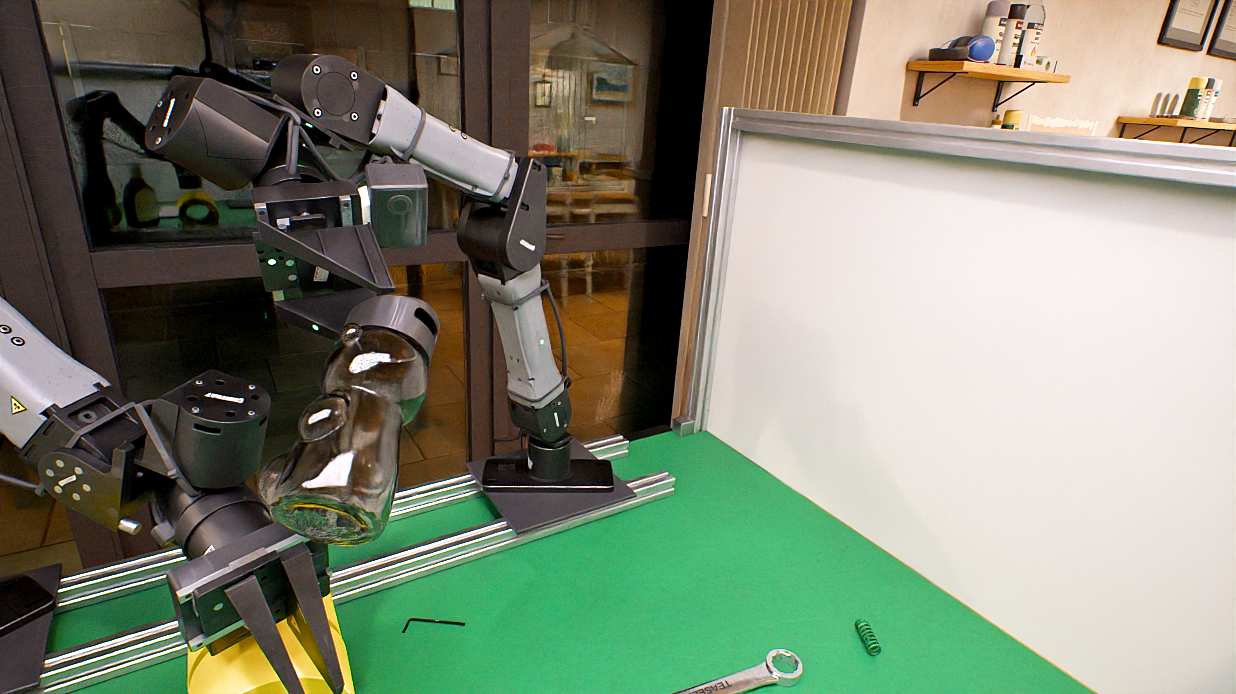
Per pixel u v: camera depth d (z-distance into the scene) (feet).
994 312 2.434
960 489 2.651
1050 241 2.241
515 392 2.857
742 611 2.594
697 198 6.472
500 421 6.566
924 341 2.689
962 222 2.486
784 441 3.445
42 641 2.113
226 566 1.454
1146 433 2.089
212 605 1.414
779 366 3.396
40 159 4.146
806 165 3.062
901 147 2.544
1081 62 8.474
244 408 1.576
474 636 2.394
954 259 2.533
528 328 2.649
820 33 6.172
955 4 6.888
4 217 4.113
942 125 2.398
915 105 7.067
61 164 4.206
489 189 2.295
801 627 2.534
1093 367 2.188
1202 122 9.276
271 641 1.439
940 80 7.171
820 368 3.169
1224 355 1.901
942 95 7.272
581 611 2.541
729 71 5.971
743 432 3.706
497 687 2.198
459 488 3.114
